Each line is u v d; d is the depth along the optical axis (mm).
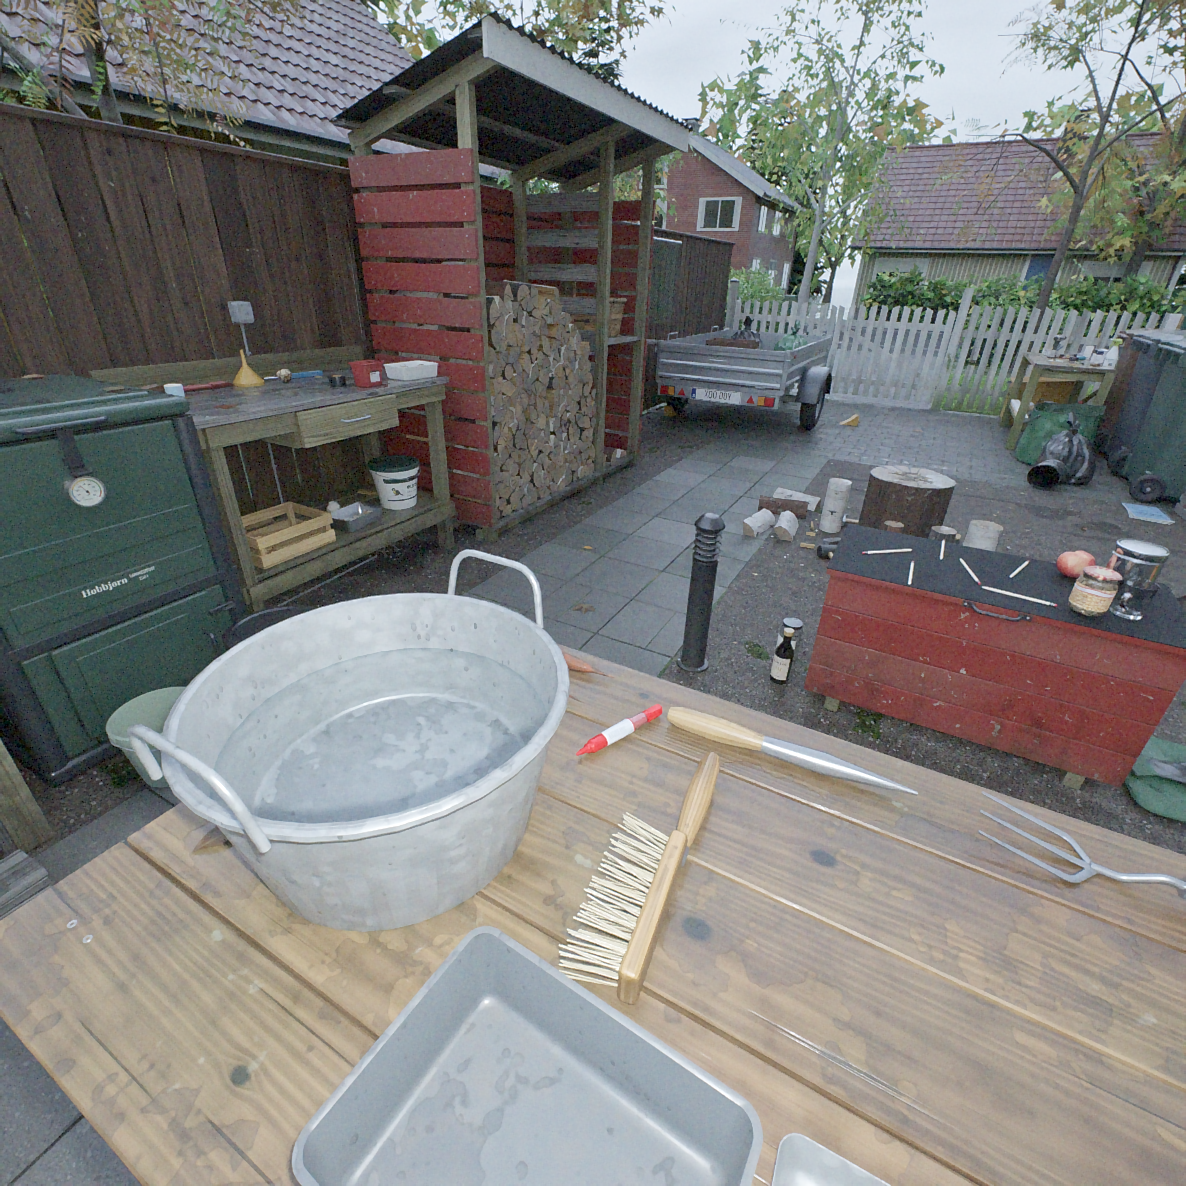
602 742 718
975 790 684
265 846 401
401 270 2861
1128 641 1557
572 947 487
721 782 685
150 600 1779
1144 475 4216
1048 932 536
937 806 662
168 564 1801
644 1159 389
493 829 507
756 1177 384
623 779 685
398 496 2909
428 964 496
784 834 623
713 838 616
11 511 1456
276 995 471
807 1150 380
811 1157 380
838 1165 372
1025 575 1855
